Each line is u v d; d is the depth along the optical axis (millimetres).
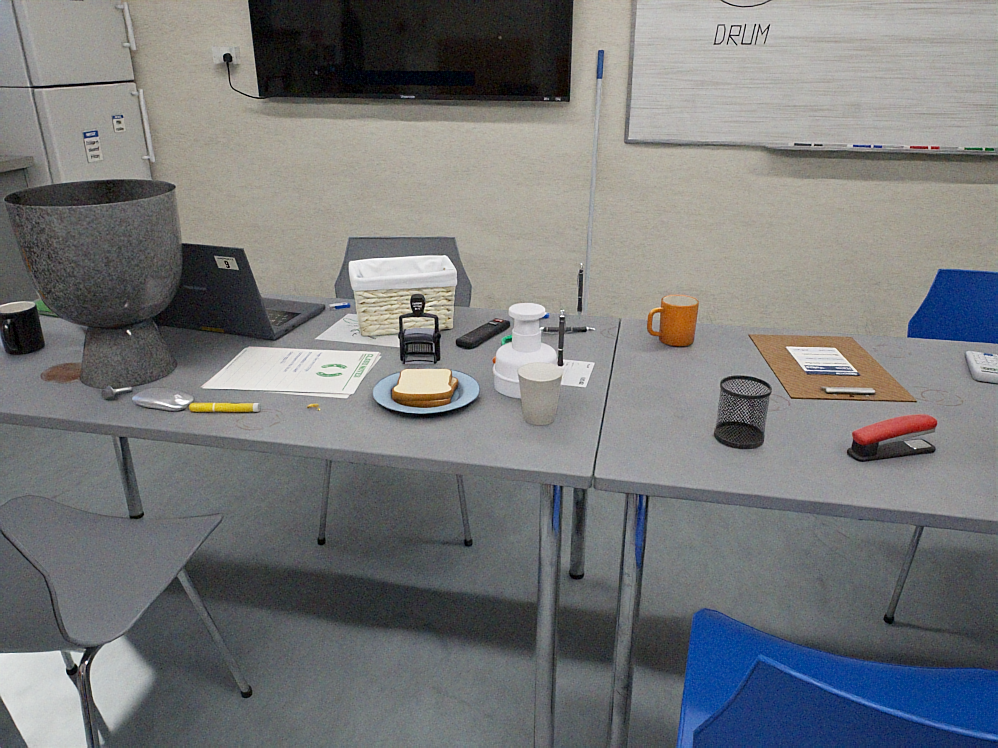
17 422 1358
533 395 1283
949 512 1070
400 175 3597
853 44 3002
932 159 3111
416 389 1368
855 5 2951
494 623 1890
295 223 3802
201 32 3533
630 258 3522
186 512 2336
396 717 1625
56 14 3144
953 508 1079
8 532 1014
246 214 3838
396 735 1582
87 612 1272
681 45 3129
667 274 3515
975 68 2948
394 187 3625
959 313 2000
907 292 3328
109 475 2536
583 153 3386
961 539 2216
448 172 3544
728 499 1125
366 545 2183
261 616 1911
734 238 3392
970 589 2012
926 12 2912
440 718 1622
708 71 3145
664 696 1679
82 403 1389
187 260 1602
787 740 738
